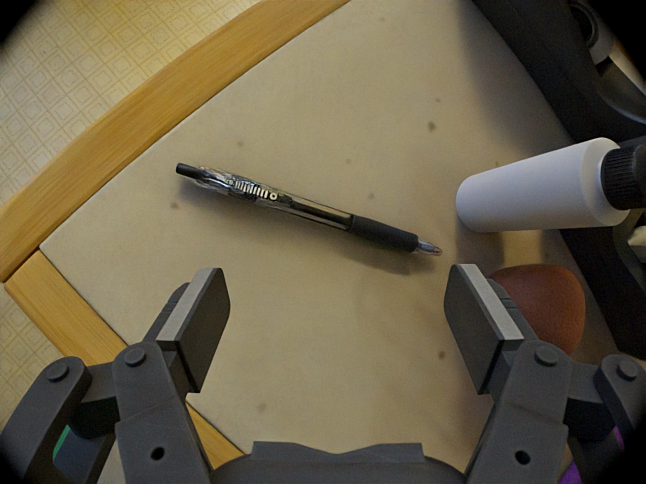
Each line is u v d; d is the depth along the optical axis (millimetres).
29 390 65
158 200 155
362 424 177
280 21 166
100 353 152
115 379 69
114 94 888
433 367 184
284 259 167
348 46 172
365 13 174
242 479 51
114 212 151
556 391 60
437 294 184
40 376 69
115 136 151
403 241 168
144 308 155
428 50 181
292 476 52
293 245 168
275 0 165
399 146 178
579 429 66
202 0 928
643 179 91
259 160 164
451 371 186
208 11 932
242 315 164
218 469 54
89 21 864
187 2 920
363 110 174
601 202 109
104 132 150
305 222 169
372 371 177
